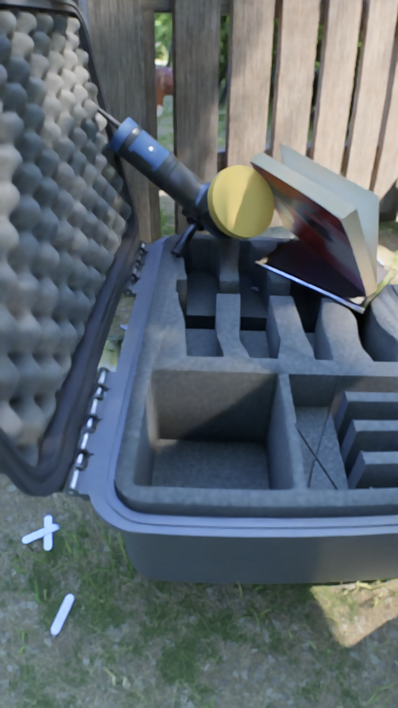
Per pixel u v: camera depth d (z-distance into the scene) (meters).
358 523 0.313
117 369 0.454
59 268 0.403
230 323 0.500
